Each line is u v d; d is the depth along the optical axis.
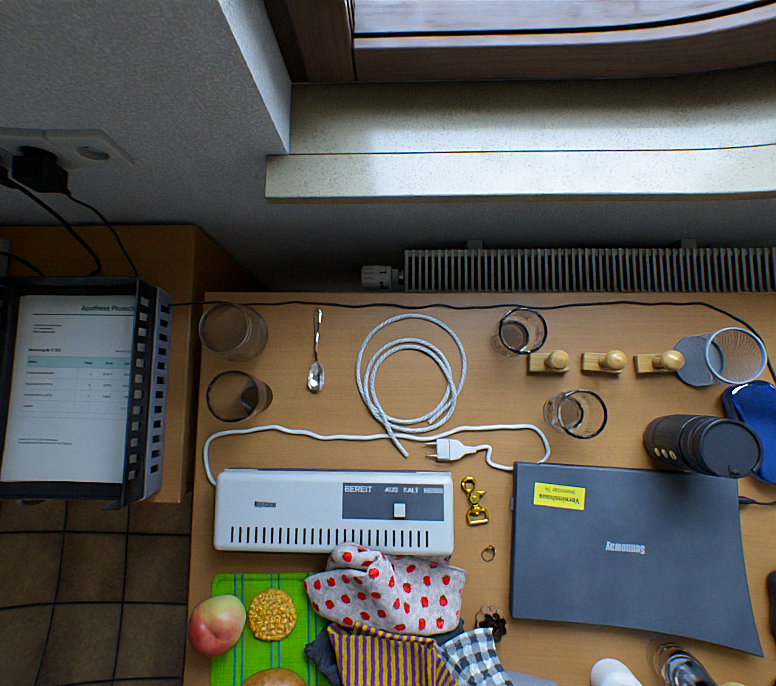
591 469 0.761
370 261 1.166
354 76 0.625
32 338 0.811
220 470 0.821
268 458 0.819
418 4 0.574
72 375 0.800
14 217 0.906
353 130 0.660
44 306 0.817
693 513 0.747
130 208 0.857
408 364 0.828
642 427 0.797
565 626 0.765
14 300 0.824
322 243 1.036
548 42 0.565
